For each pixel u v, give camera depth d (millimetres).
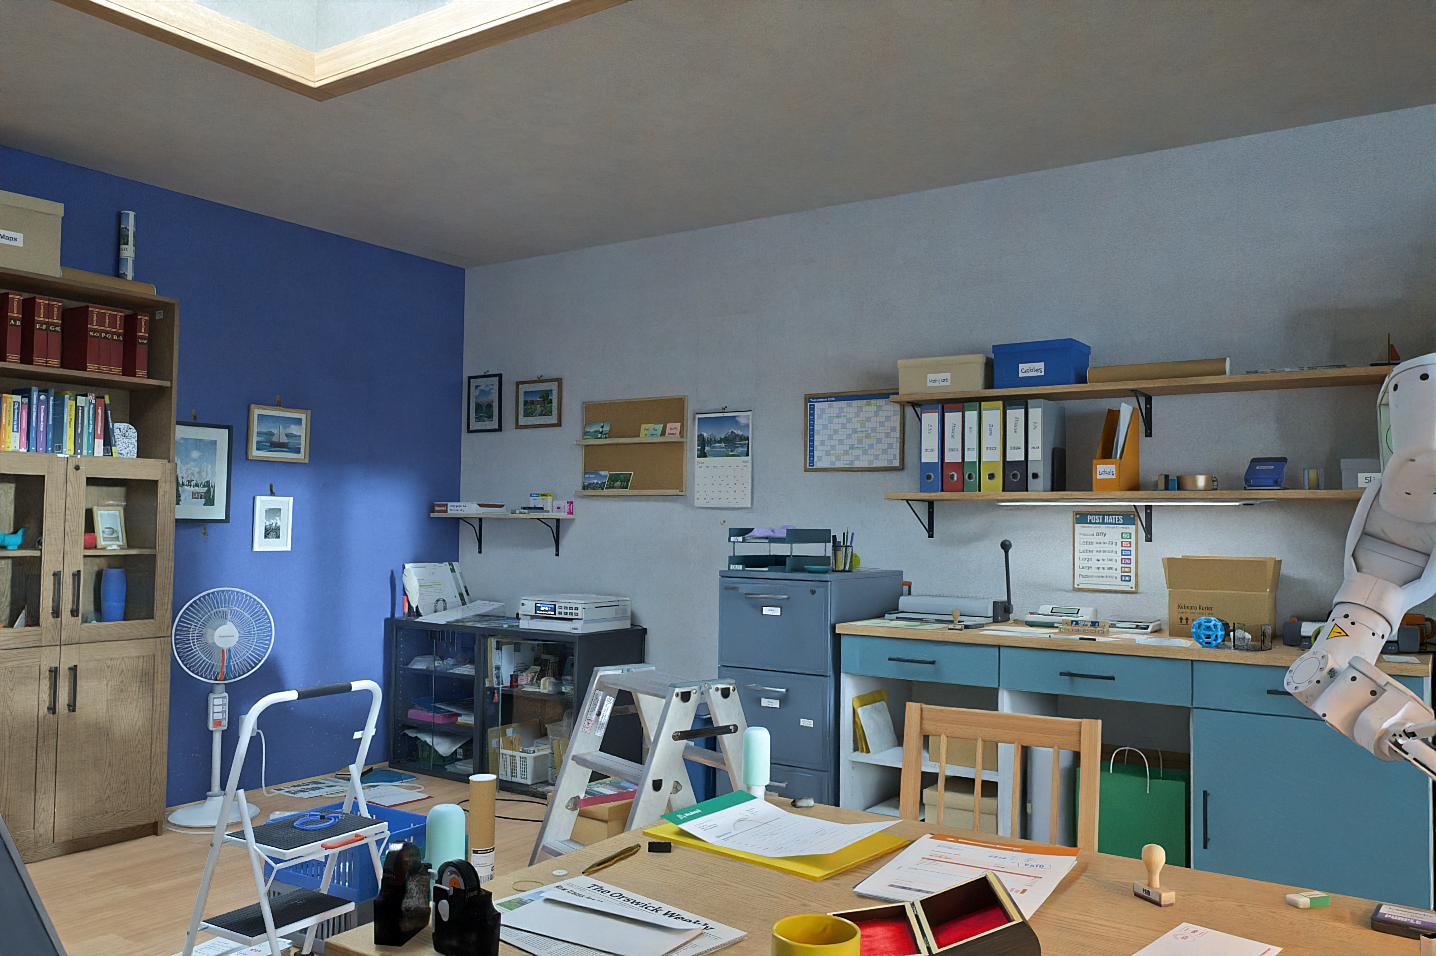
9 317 3814
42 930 1379
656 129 3771
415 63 3210
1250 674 3124
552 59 3213
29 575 4071
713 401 4949
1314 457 3601
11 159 4048
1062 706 3998
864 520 4505
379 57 3230
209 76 3370
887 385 4471
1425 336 3442
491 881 1410
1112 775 3409
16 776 3734
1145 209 3931
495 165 4175
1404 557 1586
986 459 3909
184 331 4590
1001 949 1080
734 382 4889
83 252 4256
